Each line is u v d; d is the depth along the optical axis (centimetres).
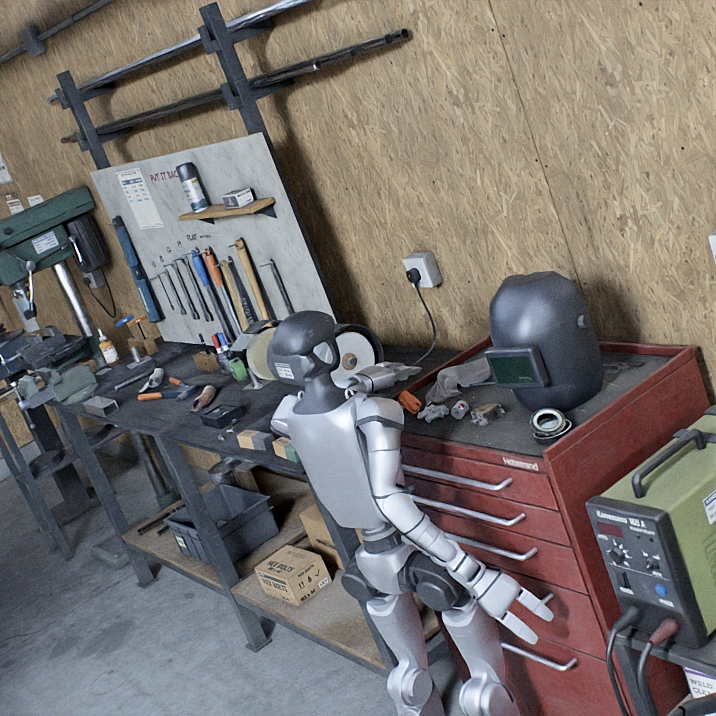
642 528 201.3
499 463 236.8
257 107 317.3
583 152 247.8
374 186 316.8
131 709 383.5
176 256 395.1
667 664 244.8
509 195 273.7
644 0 216.7
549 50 241.7
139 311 507.0
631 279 254.4
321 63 292.7
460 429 253.8
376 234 327.3
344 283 354.4
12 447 510.9
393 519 229.6
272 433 312.8
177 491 556.0
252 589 375.5
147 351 450.2
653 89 224.9
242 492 418.2
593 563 230.9
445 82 272.8
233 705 362.5
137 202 399.5
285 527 411.2
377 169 311.8
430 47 271.2
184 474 370.7
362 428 233.1
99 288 534.4
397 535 250.3
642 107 229.2
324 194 339.3
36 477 521.5
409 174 301.4
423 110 284.3
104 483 457.9
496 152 270.1
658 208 238.4
